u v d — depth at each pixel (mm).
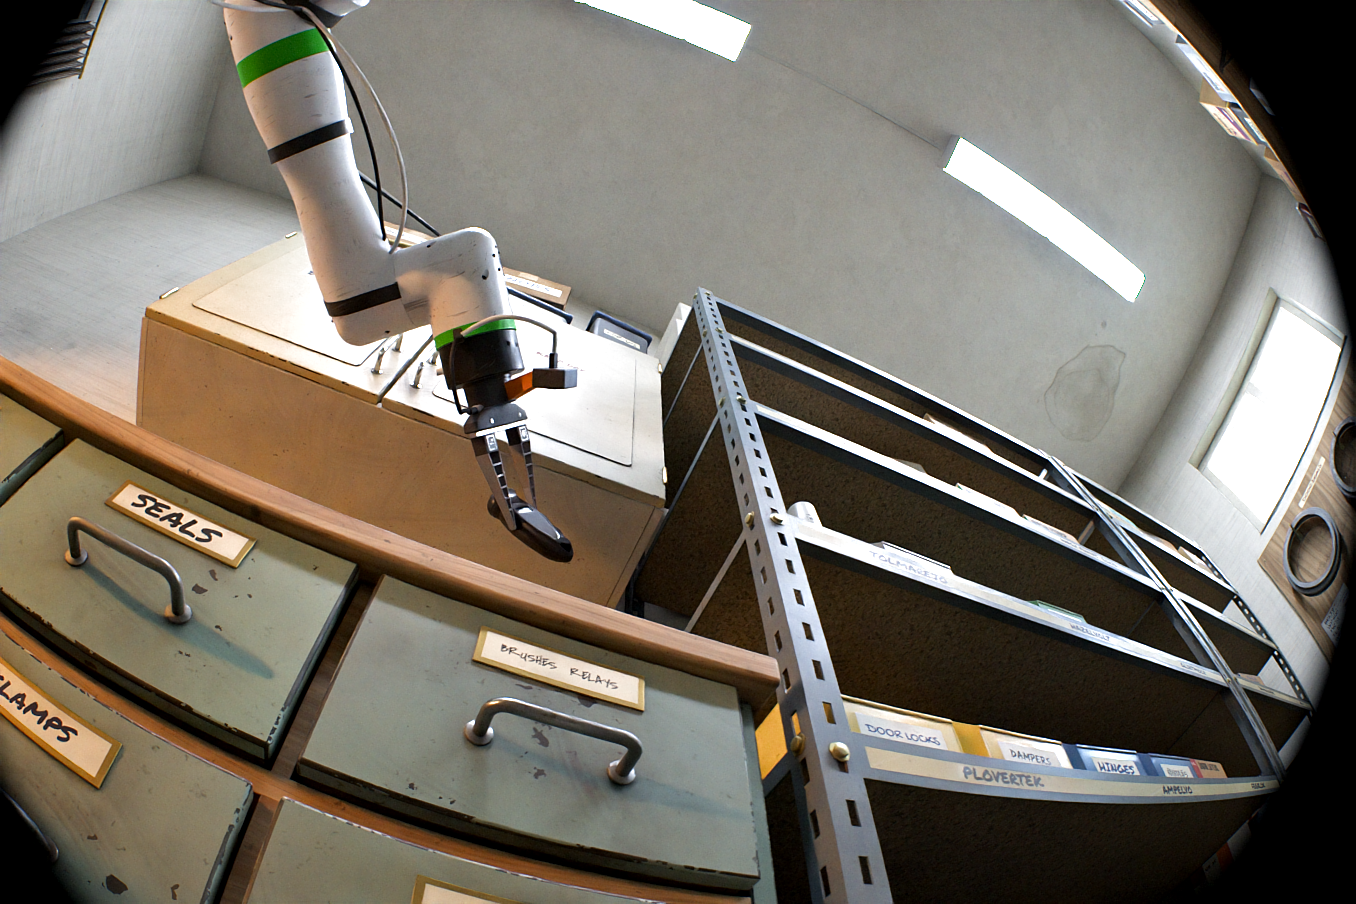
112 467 412
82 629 298
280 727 330
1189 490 2679
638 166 2552
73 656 292
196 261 1751
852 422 1500
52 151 1408
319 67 645
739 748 454
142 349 913
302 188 713
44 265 1350
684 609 1287
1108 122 2328
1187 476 2717
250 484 457
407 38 2281
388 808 330
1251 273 2414
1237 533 2279
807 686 542
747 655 529
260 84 621
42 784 206
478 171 2555
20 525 320
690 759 430
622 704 449
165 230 1849
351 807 322
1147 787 574
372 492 1032
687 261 2730
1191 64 1940
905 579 830
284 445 994
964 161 2414
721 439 1122
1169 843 693
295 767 328
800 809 465
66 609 300
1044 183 2502
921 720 596
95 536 319
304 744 324
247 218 2207
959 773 510
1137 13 1618
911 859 599
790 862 587
